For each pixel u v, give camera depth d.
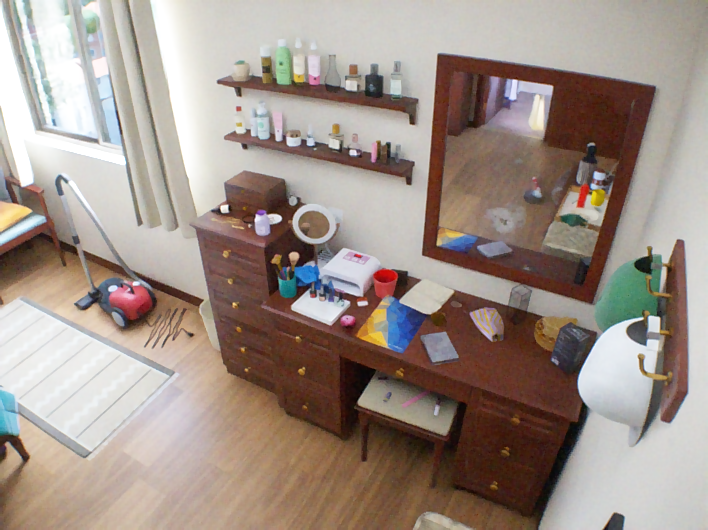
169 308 3.377
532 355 1.934
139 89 2.319
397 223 2.273
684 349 0.691
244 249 2.241
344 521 2.154
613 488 0.888
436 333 2.025
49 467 2.331
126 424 2.575
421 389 2.206
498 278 2.160
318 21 1.959
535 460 1.897
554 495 1.891
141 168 2.642
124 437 2.506
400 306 2.189
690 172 1.062
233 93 2.348
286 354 2.317
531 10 1.576
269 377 2.671
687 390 0.628
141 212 2.765
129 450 2.441
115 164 3.018
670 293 0.849
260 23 2.087
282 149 2.208
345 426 2.420
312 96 1.999
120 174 3.102
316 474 2.353
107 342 3.085
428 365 1.900
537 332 1.988
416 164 2.078
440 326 2.077
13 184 3.550
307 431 2.562
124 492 2.244
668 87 1.486
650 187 1.667
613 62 1.533
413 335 2.037
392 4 1.787
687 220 0.967
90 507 2.168
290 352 2.301
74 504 2.175
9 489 2.210
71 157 3.289
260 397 2.748
